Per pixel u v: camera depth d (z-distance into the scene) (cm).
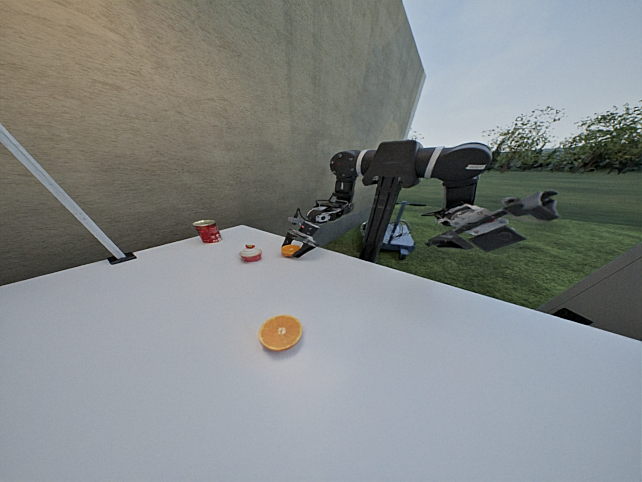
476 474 16.9
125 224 66.9
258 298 39.5
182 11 57.0
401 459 17.8
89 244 61.6
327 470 17.1
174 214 78.2
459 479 16.6
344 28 109.7
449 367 26.0
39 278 46.0
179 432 19.5
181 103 65.5
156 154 65.8
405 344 29.4
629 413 21.2
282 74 90.8
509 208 24.7
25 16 39.7
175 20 56.6
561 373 25.4
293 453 18.1
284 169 117.8
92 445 18.5
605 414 21.1
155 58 56.5
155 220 73.7
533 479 16.7
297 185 134.4
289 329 29.2
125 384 23.7
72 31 44.5
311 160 135.5
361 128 174.7
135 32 51.7
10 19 38.7
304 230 54.9
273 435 19.3
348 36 114.8
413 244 178.8
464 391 23.2
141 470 17.0
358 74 137.9
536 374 25.2
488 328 32.5
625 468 17.3
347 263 54.4
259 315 35.0
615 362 26.9
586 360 27.1
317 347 28.8
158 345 28.9
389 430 19.7
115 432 19.4
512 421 20.5
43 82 44.2
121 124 56.5
